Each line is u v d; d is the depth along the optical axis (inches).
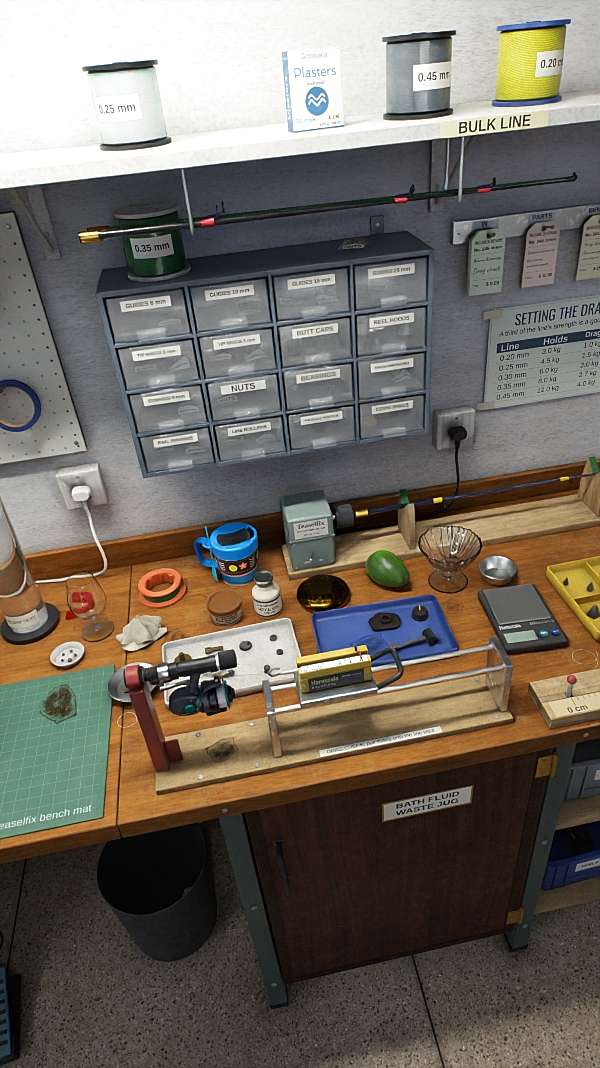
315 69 36.24
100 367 50.26
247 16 40.00
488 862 53.19
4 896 72.59
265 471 57.81
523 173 47.77
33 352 48.02
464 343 54.35
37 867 74.94
